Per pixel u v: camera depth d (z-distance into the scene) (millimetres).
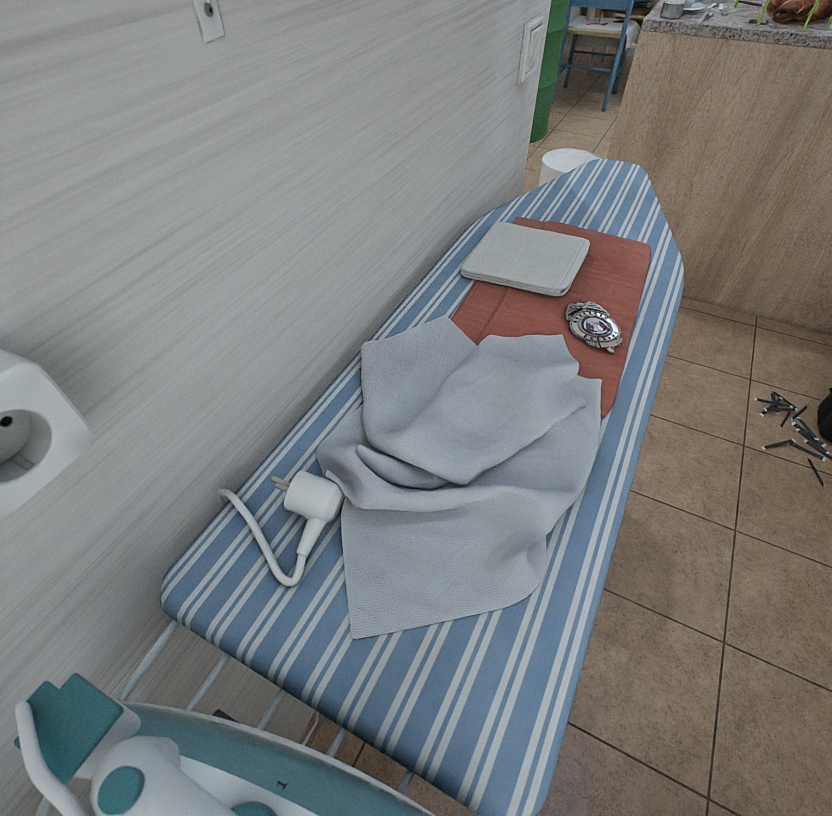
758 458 1535
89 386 317
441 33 553
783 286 1874
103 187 282
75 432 269
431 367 558
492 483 459
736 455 1544
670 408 1674
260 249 414
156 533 420
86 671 402
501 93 777
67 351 296
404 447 450
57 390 252
